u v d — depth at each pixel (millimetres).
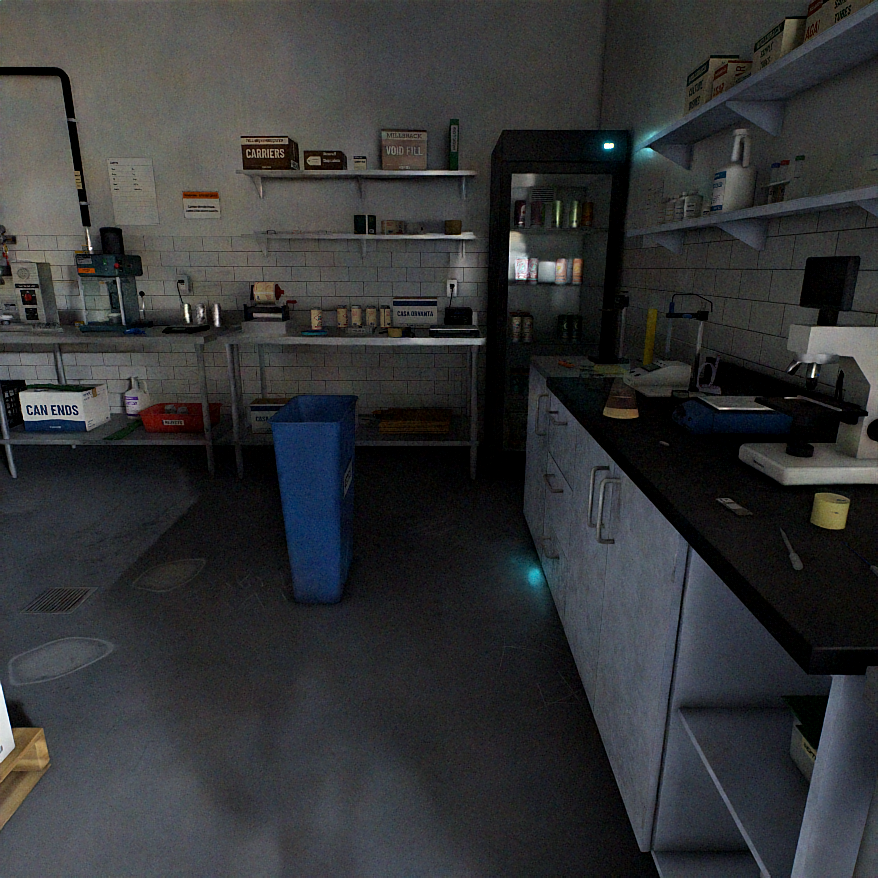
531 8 3793
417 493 3615
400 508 3390
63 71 3809
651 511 1233
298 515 2305
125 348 4363
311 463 2238
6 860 1377
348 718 1814
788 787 998
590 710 1851
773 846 896
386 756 1674
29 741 1558
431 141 3999
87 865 1366
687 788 1234
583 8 3794
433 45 3847
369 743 1719
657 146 2516
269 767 1636
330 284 4246
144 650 2130
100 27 3815
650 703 1235
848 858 752
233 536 3031
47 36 3828
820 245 1673
